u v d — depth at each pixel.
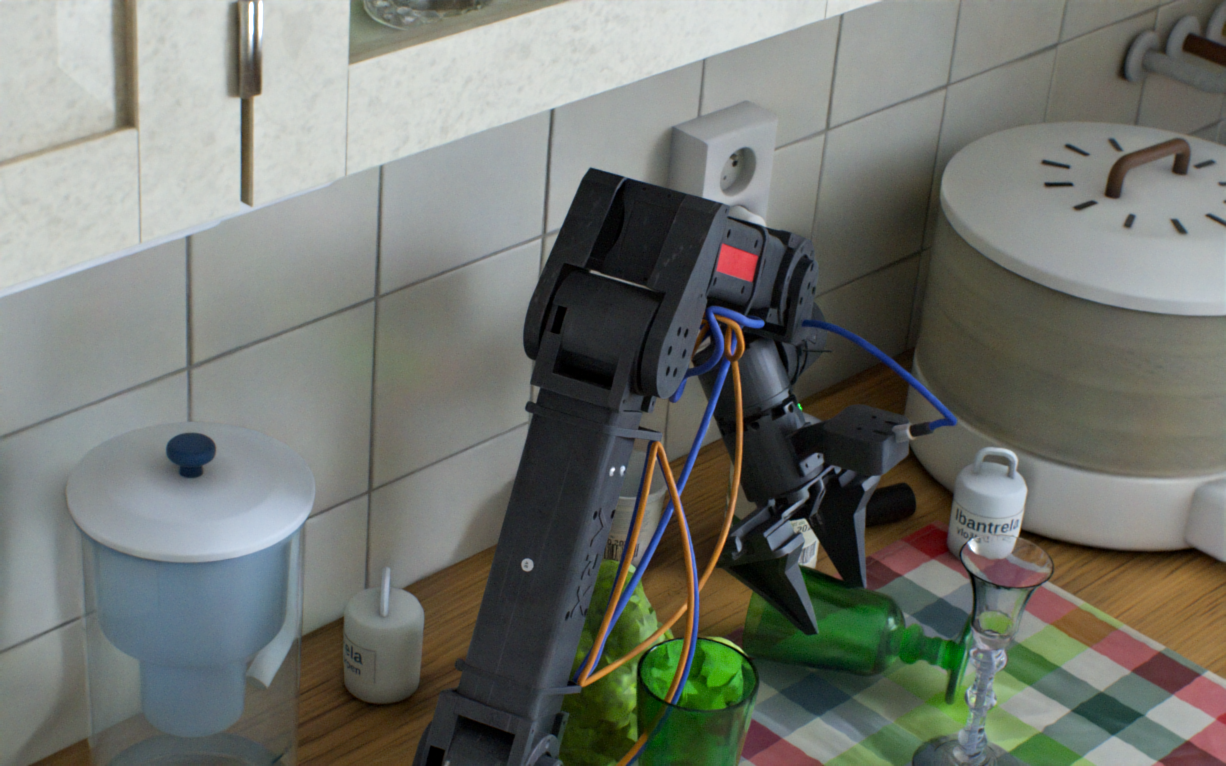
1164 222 1.878
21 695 1.584
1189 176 1.951
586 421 1.425
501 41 1.187
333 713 1.681
